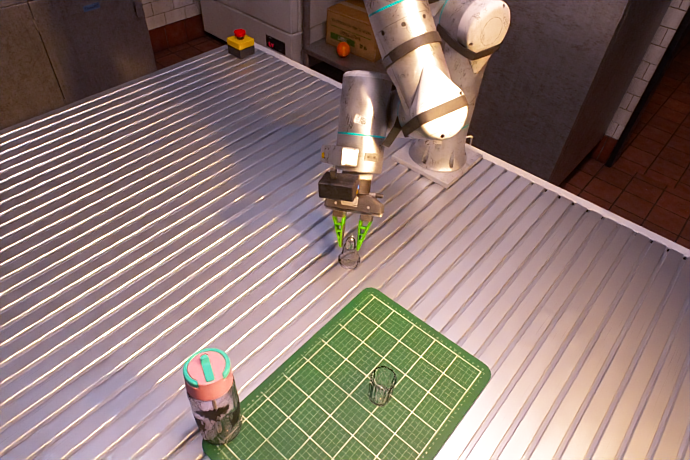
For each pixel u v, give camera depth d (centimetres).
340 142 96.6
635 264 113.4
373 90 92.6
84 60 227.7
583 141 214.9
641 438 83.0
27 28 203.7
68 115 142.8
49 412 81.1
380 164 97.7
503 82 190.5
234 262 106.2
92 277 101.4
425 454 79.1
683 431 84.3
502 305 101.5
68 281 100.3
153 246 108.3
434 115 83.9
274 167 130.3
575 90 173.7
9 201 116.1
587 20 160.0
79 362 87.7
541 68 177.9
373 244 112.1
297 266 106.3
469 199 125.0
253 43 173.4
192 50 329.9
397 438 80.7
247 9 297.8
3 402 81.9
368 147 94.7
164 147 134.7
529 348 94.5
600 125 228.1
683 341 97.4
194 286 101.0
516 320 99.0
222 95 154.9
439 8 108.3
